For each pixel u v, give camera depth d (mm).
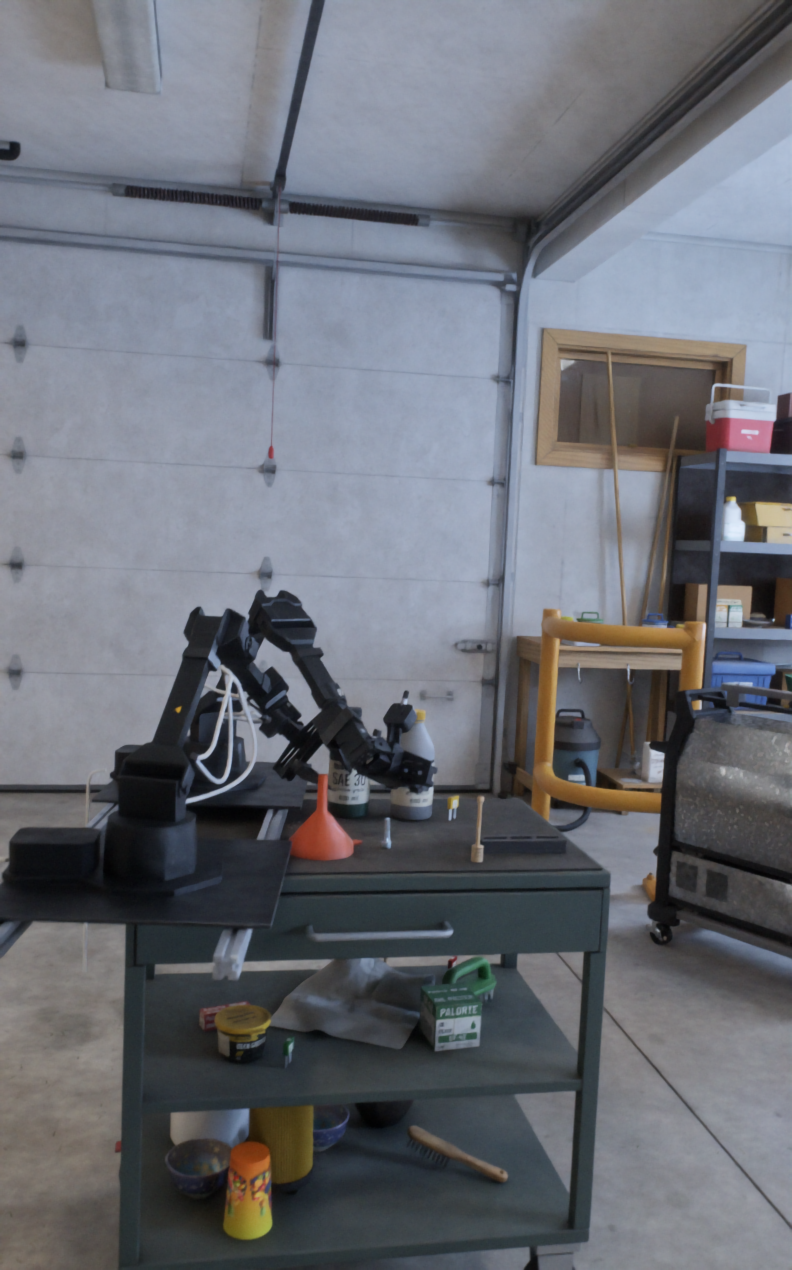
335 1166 1944
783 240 5725
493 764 5735
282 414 5355
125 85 3900
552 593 5755
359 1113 2090
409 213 5423
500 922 1713
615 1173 2260
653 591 5860
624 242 4863
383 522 5496
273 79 3992
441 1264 1949
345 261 5302
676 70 3779
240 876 1513
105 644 5296
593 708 5856
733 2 3302
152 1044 1828
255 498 5366
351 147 4644
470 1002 1862
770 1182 2252
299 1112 1806
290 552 5422
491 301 5500
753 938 3337
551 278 5559
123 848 1447
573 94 4012
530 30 3533
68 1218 2032
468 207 5394
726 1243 2045
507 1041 1897
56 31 3682
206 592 5363
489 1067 1799
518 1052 1858
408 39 3631
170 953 1620
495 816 2064
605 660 5260
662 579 5793
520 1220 1811
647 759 5406
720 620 5442
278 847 1664
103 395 5190
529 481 5677
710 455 5398
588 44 3613
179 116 4382
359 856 1761
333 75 3936
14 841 1451
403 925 1684
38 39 3748
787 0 3015
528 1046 1882
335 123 4385
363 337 5396
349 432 5424
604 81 3891
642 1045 2857
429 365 5470
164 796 1481
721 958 3504
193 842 1492
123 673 5325
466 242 5504
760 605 5919
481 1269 1940
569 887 1735
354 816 1999
